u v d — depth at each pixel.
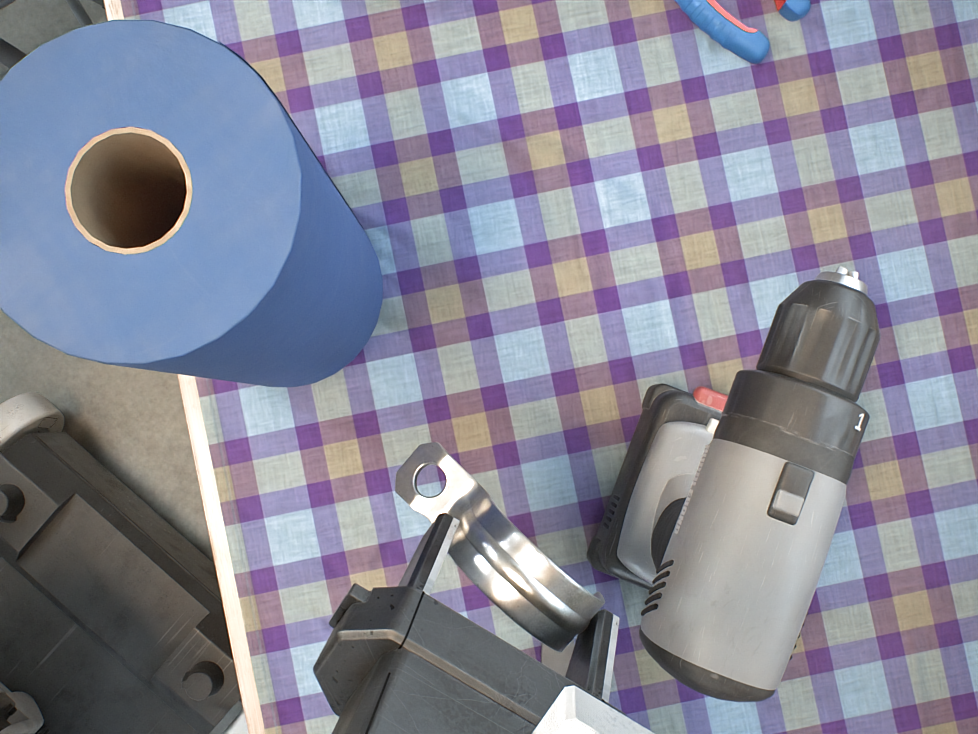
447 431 0.635
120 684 1.355
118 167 0.386
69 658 1.357
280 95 0.643
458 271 0.638
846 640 0.629
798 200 0.638
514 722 0.336
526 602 0.392
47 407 1.426
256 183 0.357
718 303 0.636
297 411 0.636
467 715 0.329
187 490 1.533
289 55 0.643
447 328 0.637
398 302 0.638
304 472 0.634
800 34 0.642
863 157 0.639
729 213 0.638
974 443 0.632
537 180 0.640
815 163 0.639
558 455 0.634
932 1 0.642
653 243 0.638
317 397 0.636
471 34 0.643
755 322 0.636
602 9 0.643
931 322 0.635
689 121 0.641
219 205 0.357
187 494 1.533
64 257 0.357
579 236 0.638
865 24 0.642
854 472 0.632
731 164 0.639
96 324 0.356
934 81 0.641
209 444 0.635
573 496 0.633
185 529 1.531
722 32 0.625
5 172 0.358
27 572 1.339
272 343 0.424
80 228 0.357
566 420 0.634
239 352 0.401
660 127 0.640
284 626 0.631
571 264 0.638
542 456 0.634
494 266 0.638
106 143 0.363
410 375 0.636
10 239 0.357
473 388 0.635
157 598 1.337
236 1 0.645
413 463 0.448
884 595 0.629
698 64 0.642
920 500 0.631
